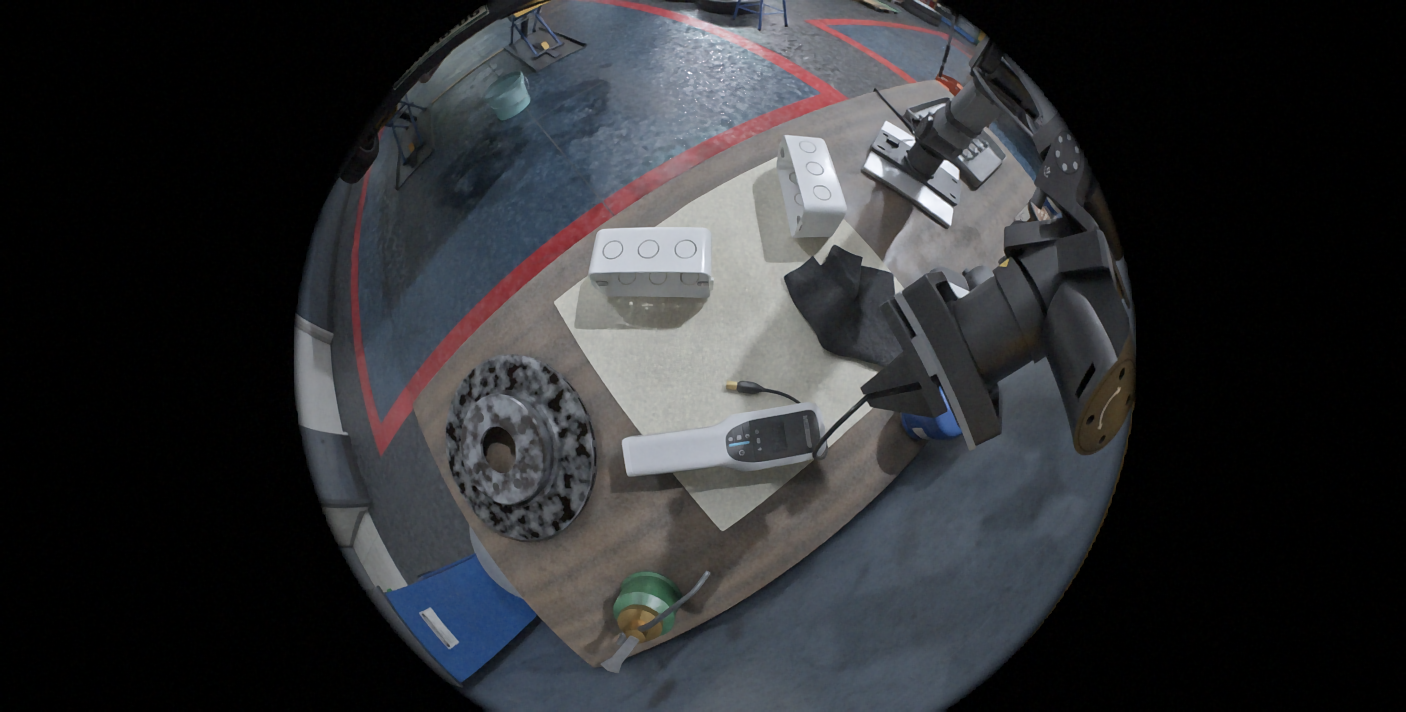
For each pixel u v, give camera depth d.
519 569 0.393
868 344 0.437
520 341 0.452
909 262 0.476
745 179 0.494
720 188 0.490
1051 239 0.105
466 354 0.449
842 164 0.507
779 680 0.205
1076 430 0.071
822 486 0.421
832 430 0.268
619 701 0.254
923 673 0.112
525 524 0.389
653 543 0.408
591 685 0.318
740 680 0.232
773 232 0.477
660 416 0.433
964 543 0.217
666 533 0.410
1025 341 0.128
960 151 0.357
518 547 0.400
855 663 0.175
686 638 0.382
